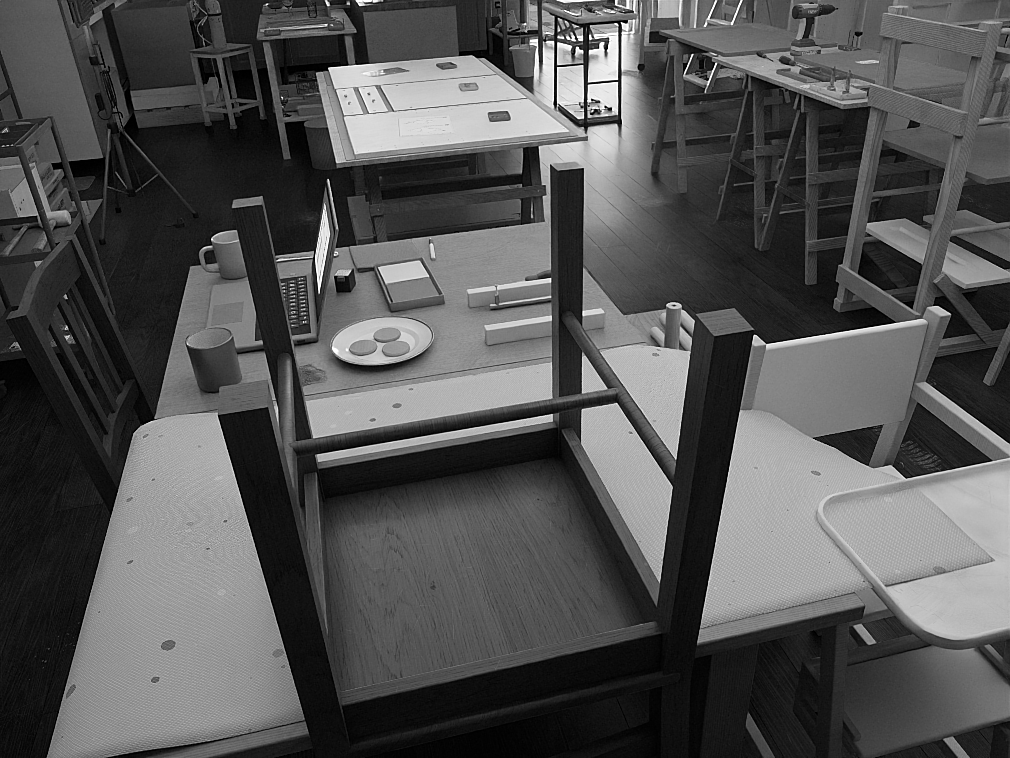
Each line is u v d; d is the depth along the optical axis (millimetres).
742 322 647
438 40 5396
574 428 1202
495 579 1014
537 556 1046
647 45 7568
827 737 1244
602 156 5299
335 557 1060
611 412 1365
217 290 1827
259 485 607
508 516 1115
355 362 1516
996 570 1028
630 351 1524
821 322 3206
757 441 1279
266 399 577
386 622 962
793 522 1113
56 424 2801
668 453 822
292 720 878
